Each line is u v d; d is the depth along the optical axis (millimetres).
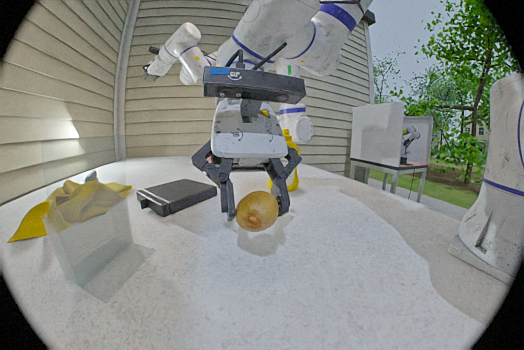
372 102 1995
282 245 247
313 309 132
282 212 186
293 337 103
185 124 1387
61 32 360
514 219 69
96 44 678
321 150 1862
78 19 437
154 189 394
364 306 124
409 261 172
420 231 238
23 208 196
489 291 63
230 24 1299
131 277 149
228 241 255
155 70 645
